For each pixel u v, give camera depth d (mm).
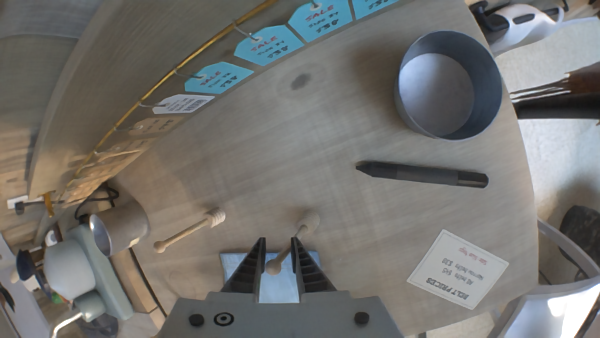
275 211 277
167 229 343
